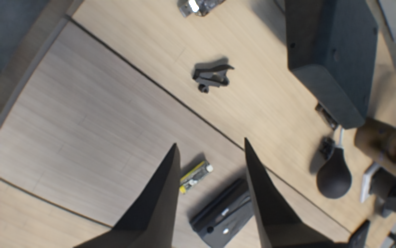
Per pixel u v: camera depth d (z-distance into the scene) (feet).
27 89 0.840
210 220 1.302
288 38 1.029
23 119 0.862
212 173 1.326
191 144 1.216
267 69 1.278
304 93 1.450
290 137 1.508
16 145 0.875
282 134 1.468
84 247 0.382
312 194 1.818
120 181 1.113
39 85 0.856
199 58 1.100
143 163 1.136
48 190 0.980
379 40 1.668
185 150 1.211
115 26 0.912
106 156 1.051
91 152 1.017
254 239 1.673
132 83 1.008
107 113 1.000
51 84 0.874
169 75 1.065
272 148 1.466
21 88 0.838
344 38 1.019
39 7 3.184
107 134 1.025
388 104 1.992
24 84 0.835
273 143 1.457
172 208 0.548
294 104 1.439
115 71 0.964
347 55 1.039
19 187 0.932
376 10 6.419
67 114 0.932
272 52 1.260
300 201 1.774
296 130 1.513
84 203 1.068
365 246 2.916
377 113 1.933
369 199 2.403
